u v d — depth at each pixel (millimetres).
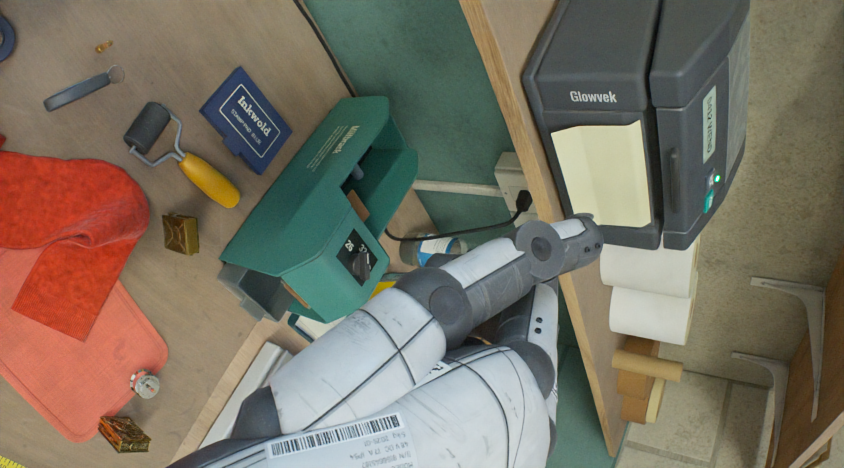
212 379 592
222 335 600
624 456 943
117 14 429
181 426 557
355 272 539
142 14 452
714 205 364
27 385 395
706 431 899
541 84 294
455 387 140
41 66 376
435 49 619
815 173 476
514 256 179
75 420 439
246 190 606
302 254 512
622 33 285
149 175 494
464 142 747
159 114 464
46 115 390
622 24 290
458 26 572
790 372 758
